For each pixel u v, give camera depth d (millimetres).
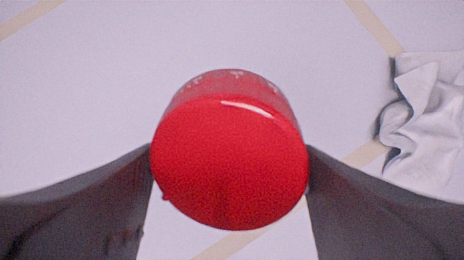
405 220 65
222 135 115
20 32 486
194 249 424
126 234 107
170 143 121
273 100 118
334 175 102
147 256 426
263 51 464
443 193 421
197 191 129
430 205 63
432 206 61
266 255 419
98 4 488
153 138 123
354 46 459
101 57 474
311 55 460
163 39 474
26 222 58
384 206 73
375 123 440
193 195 130
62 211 68
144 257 426
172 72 465
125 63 470
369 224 79
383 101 444
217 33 471
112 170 97
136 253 122
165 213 434
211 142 117
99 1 488
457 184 422
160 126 119
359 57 456
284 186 120
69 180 87
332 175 104
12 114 466
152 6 483
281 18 471
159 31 476
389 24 462
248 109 109
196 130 116
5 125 464
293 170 117
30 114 464
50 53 478
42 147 456
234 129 113
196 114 113
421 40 456
